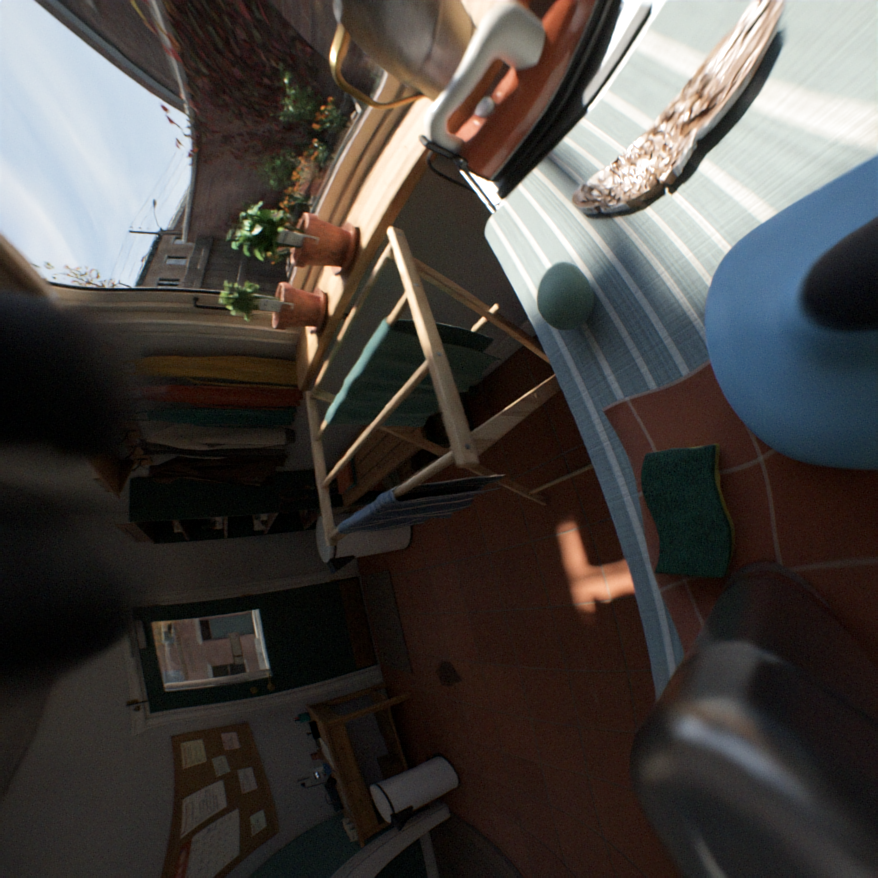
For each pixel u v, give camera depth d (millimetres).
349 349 1273
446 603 2006
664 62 216
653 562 276
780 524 181
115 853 1446
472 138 361
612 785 987
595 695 1148
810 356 90
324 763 2013
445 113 322
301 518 2914
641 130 232
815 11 167
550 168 339
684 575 250
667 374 265
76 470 1419
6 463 1139
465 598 1857
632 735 968
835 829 60
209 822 1619
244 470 1779
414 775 1829
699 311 232
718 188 192
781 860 63
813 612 126
